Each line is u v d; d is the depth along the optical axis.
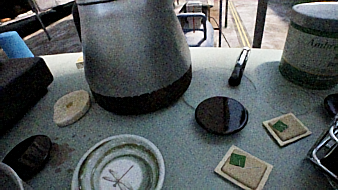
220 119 0.214
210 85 0.292
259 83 0.283
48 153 0.201
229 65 0.334
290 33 0.253
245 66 0.327
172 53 0.224
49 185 0.182
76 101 0.280
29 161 0.192
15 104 0.257
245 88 0.277
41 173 0.195
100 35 0.195
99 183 0.172
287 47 0.266
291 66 0.265
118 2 0.176
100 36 0.196
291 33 0.250
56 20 5.165
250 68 0.320
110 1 0.175
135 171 0.180
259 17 0.678
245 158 0.178
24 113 0.292
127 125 0.244
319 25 0.204
